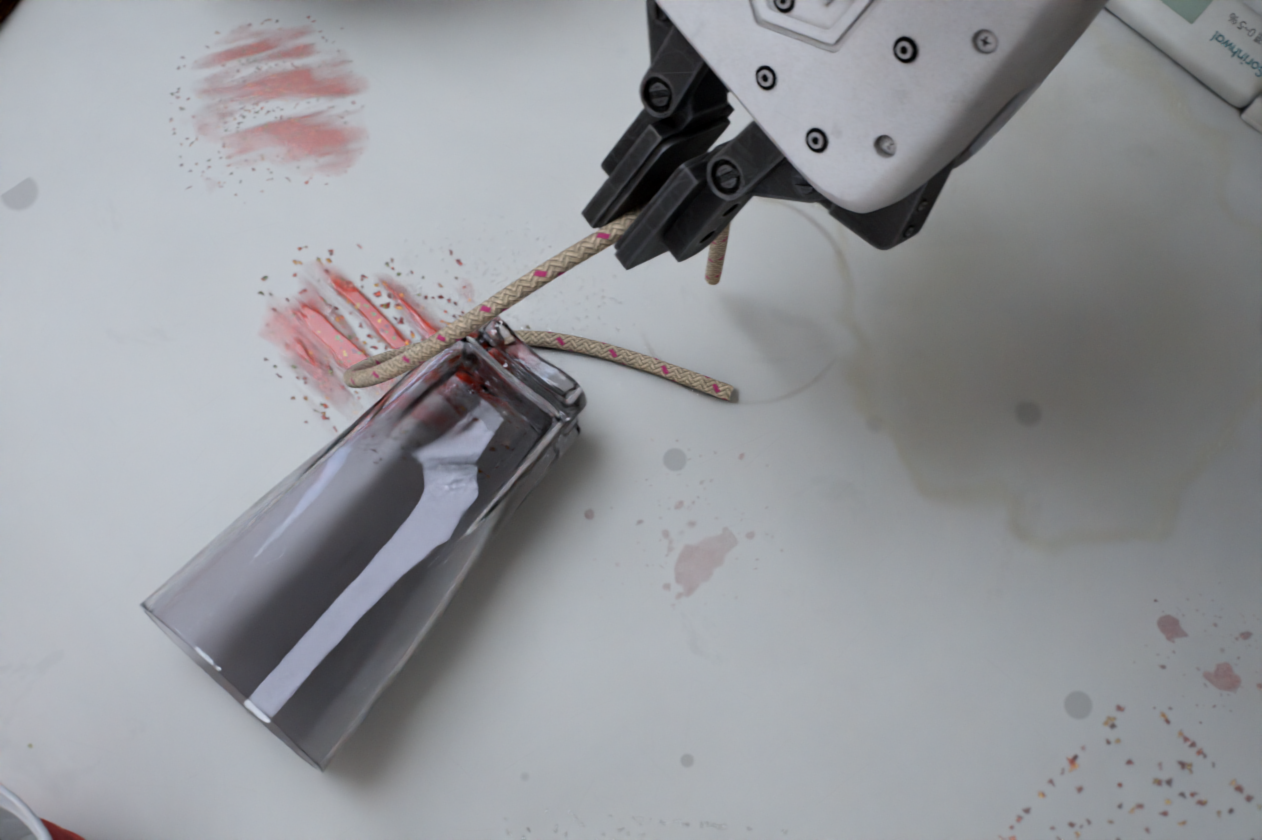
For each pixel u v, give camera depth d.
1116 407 0.617
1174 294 0.627
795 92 0.409
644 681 0.594
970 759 0.589
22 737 0.590
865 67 0.395
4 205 0.634
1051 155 0.639
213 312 0.625
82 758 0.588
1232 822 0.584
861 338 0.623
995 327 0.624
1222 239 0.632
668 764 0.588
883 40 0.390
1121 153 0.640
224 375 0.619
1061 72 0.647
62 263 0.629
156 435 0.614
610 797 0.585
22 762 0.588
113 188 0.635
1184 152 0.640
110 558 0.604
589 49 0.649
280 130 0.640
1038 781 0.587
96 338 0.622
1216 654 0.597
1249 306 0.626
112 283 0.627
